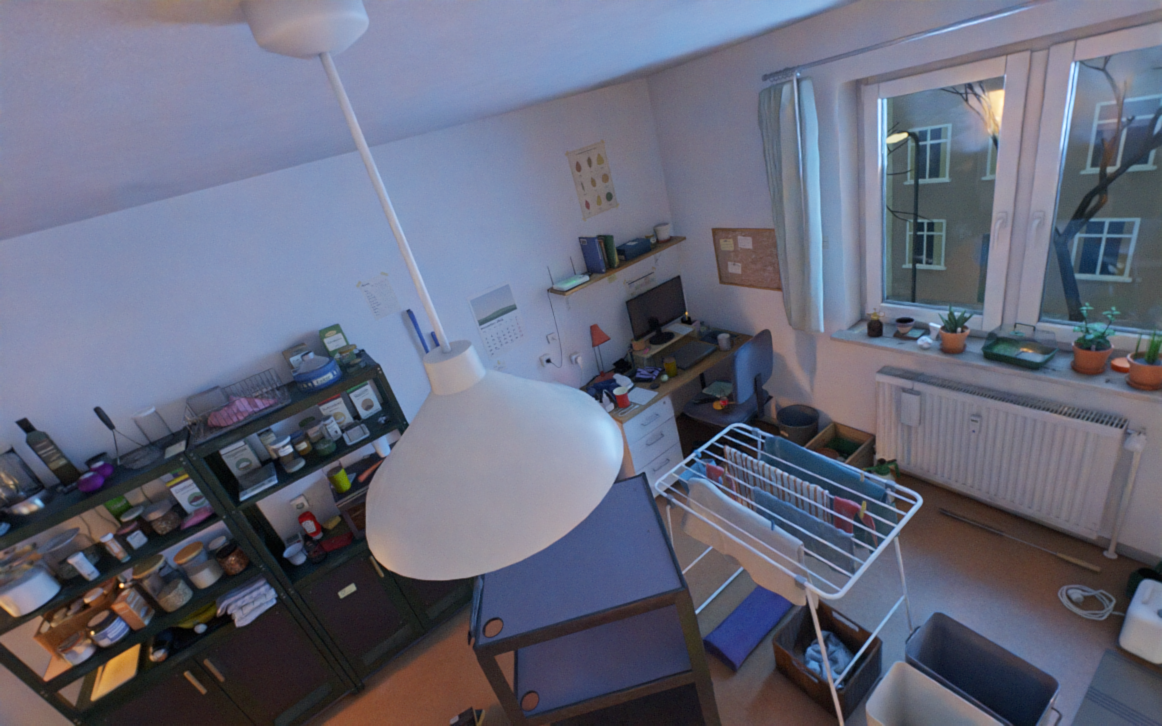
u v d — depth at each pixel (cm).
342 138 167.3
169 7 39.0
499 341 303.1
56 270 190.2
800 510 176.7
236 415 205.8
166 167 119.8
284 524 256.4
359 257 249.3
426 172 258.6
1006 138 204.5
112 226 196.3
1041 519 233.7
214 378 226.0
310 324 243.3
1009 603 218.3
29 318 188.9
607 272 313.6
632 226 342.4
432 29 66.6
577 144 304.8
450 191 267.6
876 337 271.2
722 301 356.7
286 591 230.2
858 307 289.7
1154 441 198.3
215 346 223.6
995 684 175.7
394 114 143.8
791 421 343.0
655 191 347.2
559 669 174.1
